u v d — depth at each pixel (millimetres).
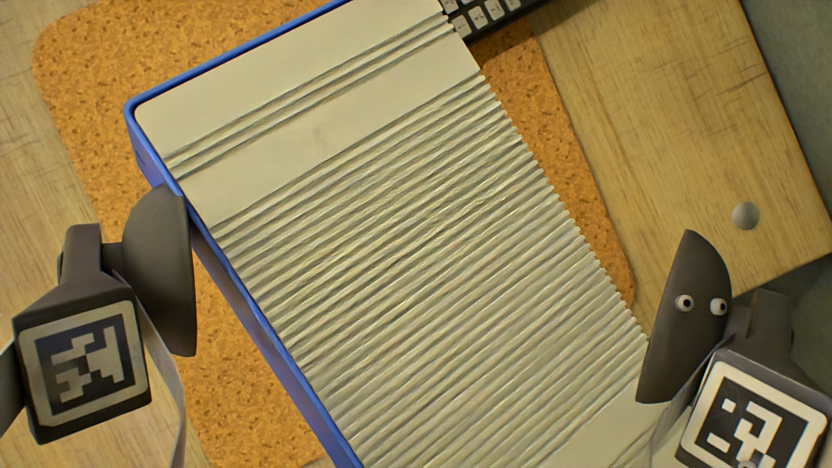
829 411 102
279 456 398
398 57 157
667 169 405
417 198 154
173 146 137
